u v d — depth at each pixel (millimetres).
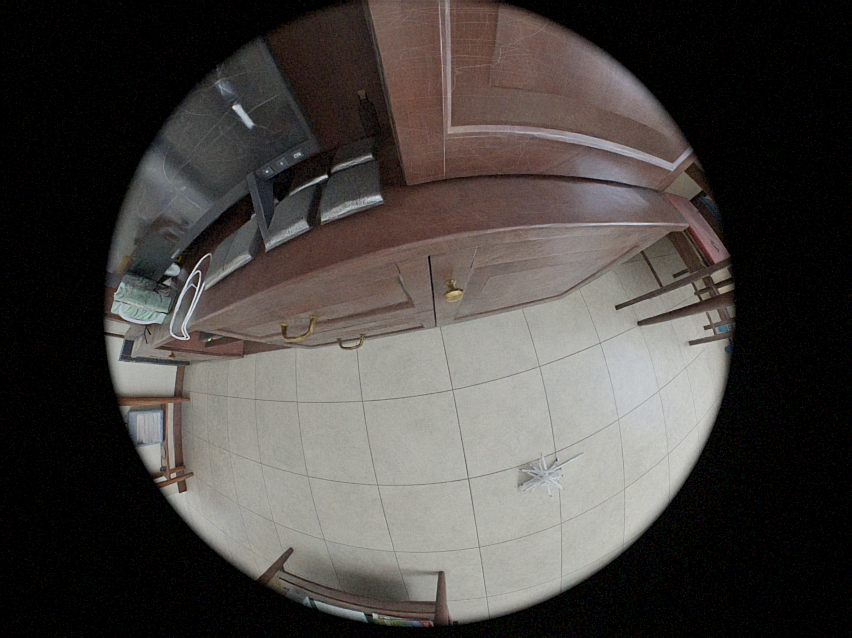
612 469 342
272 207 186
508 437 498
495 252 194
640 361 466
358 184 160
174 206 112
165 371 652
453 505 426
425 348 658
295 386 666
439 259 193
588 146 111
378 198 153
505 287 327
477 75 69
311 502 460
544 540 292
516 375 573
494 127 113
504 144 127
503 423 520
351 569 313
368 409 602
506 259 214
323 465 528
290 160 153
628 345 506
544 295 458
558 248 198
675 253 580
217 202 152
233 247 177
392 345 679
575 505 327
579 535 259
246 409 647
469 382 592
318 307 261
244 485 481
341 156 210
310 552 344
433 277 234
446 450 514
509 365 590
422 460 510
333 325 368
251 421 620
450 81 76
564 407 494
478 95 85
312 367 688
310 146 147
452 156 141
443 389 596
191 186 109
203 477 479
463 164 151
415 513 428
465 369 610
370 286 238
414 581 281
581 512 305
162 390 583
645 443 331
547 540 289
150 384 497
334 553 350
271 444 571
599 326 567
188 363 734
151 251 136
